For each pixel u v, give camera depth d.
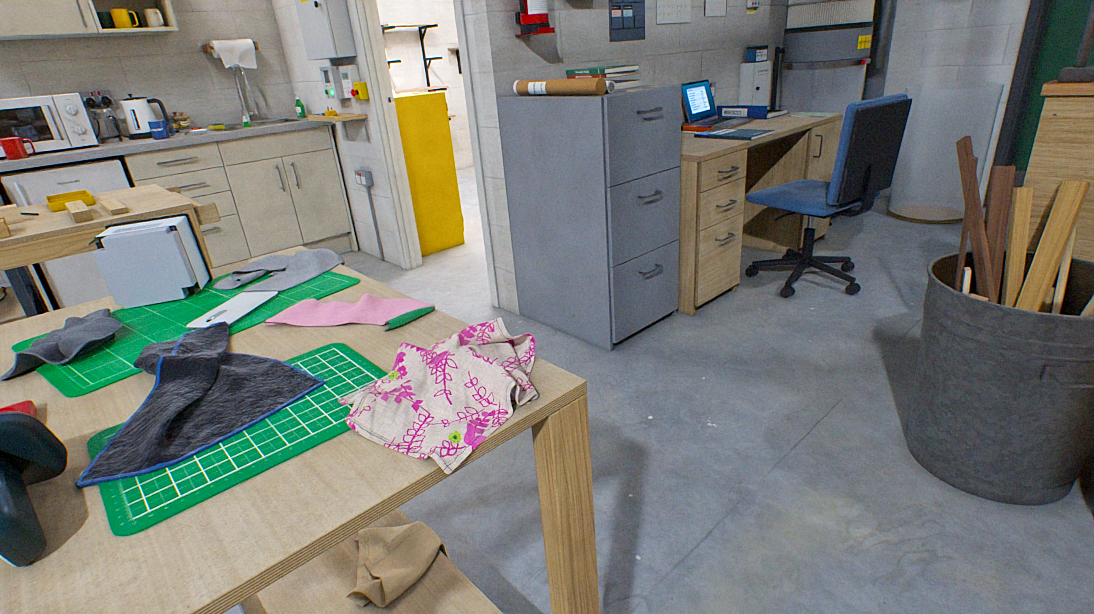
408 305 0.920
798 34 3.515
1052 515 1.458
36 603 0.440
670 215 2.436
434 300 3.084
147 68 3.417
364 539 1.312
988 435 1.455
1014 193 1.578
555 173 2.306
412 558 1.250
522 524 1.566
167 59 3.471
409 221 3.496
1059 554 1.352
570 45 2.628
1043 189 1.608
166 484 0.555
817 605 1.279
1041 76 3.567
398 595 1.171
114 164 2.962
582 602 0.794
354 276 1.075
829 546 1.423
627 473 1.721
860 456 1.712
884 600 1.278
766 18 3.674
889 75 4.012
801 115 3.193
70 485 0.568
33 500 0.552
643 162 2.227
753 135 2.631
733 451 1.776
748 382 2.123
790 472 1.672
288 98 3.983
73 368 0.803
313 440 0.602
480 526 1.571
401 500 0.531
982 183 3.823
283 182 3.569
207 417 0.653
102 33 3.050
